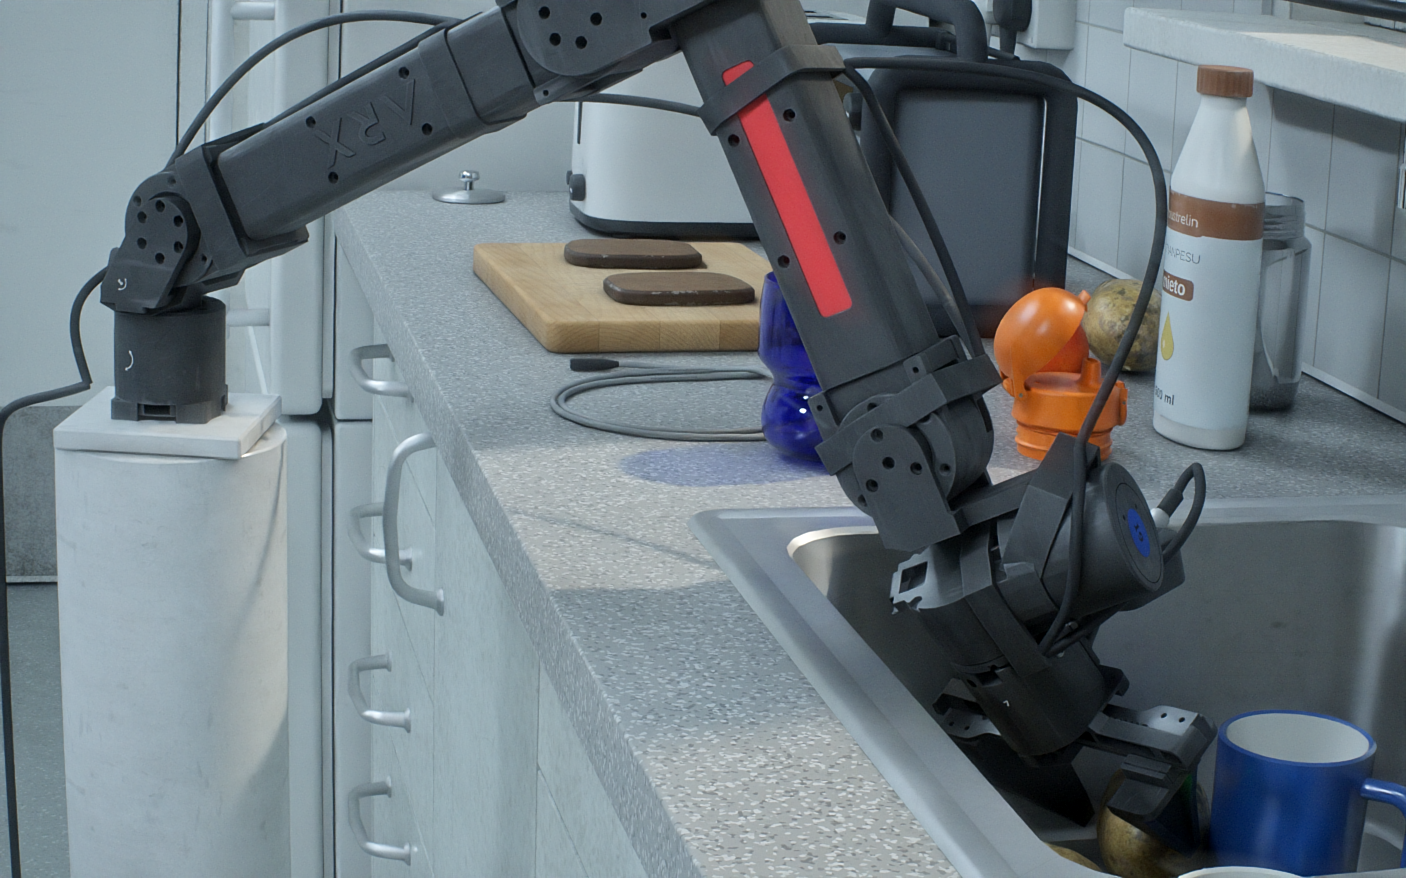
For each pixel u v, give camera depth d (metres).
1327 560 1.377
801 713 1.040
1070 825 1.368
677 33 1.171
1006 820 0.927
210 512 1.310
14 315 4.028
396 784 2.292
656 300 1.768
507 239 2.155
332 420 2.515
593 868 1.308
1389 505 1.401
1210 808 1.387
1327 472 1.481
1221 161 1.486
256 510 1.332
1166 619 1.360
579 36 1.173
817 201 1.160
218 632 1.328
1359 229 1.677
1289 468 1.486
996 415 1.587
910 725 1.024
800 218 1.166
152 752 1.332
